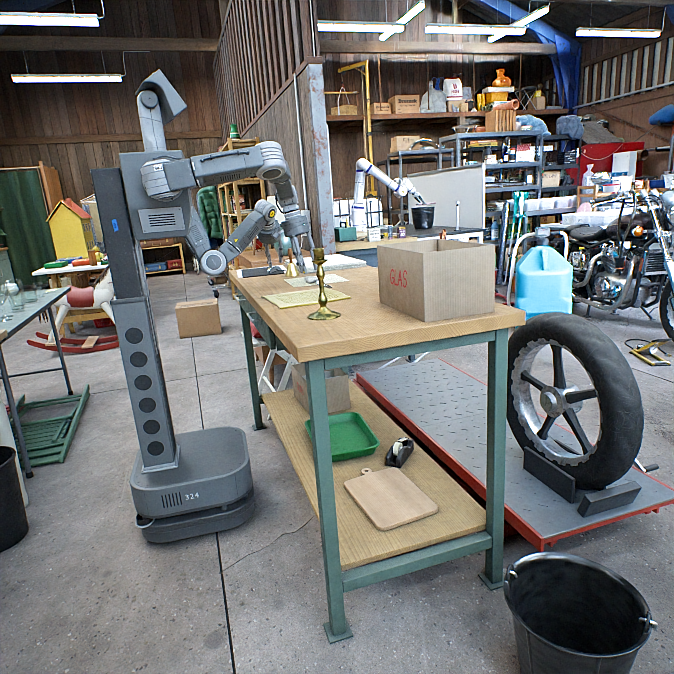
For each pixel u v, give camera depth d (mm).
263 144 1504
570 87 10412
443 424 2224
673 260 3412
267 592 1585
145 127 1625
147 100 1592
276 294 1758
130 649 1415
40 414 3180
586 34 7372
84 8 8484
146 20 8793
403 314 1351
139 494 1757
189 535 1821
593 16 9413
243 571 1684
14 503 1898
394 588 1562
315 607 1512
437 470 1835
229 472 1814
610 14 9257
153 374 1776
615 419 1411
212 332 4843
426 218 6072
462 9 10430
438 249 1534
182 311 4726
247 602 1551
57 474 2417
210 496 1796
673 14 7713
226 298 6700
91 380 3765
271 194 4554
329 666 1318
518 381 1859
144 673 1338
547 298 3998
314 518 1935
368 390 2787
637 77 9099
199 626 1476
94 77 7808
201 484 1776
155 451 1849
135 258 1680
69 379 3828
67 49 7612
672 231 3489
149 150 1639
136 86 8989
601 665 1026
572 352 1545
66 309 4474
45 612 1572
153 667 1354
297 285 1934
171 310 6175
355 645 1374
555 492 1677
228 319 5448
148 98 1592
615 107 9598
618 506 1573
